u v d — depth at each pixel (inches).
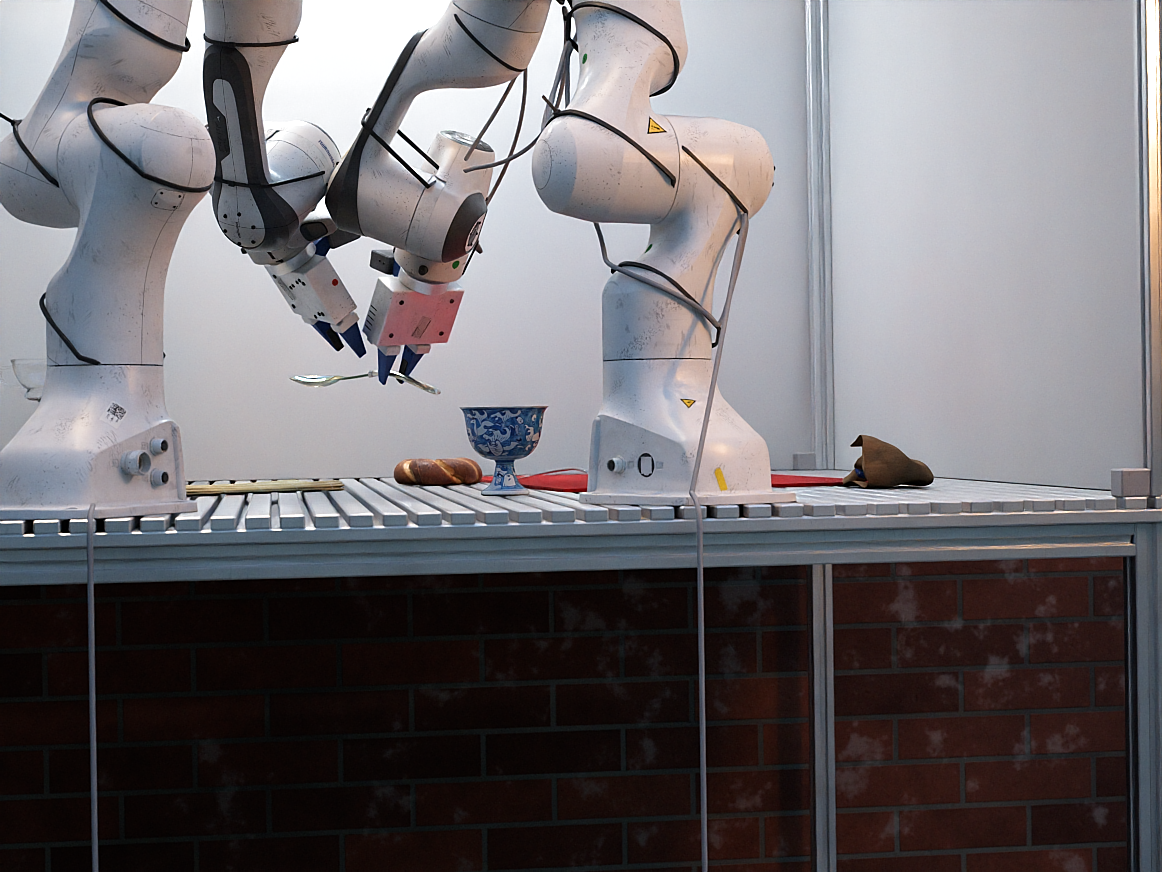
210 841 127.21
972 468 102.29
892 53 114.29
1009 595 134.47
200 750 127.11
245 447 123.12
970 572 134.09
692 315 80.58
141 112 76.00
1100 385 86.31
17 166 78.58
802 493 87.81
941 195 106.34
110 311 76.94
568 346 126.05
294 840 127.94
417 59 92.60
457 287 102.97
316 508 79.44
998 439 98.55
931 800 133.75
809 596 127.48
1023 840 134.65
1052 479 91.80
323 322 104.08
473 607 129.49
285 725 127.85
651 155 79.71
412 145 97.06
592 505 78.29
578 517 76.76
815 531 77.00
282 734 127.82
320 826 128.17
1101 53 85.66
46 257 121.35
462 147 97.28
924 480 92.67
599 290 126.33
